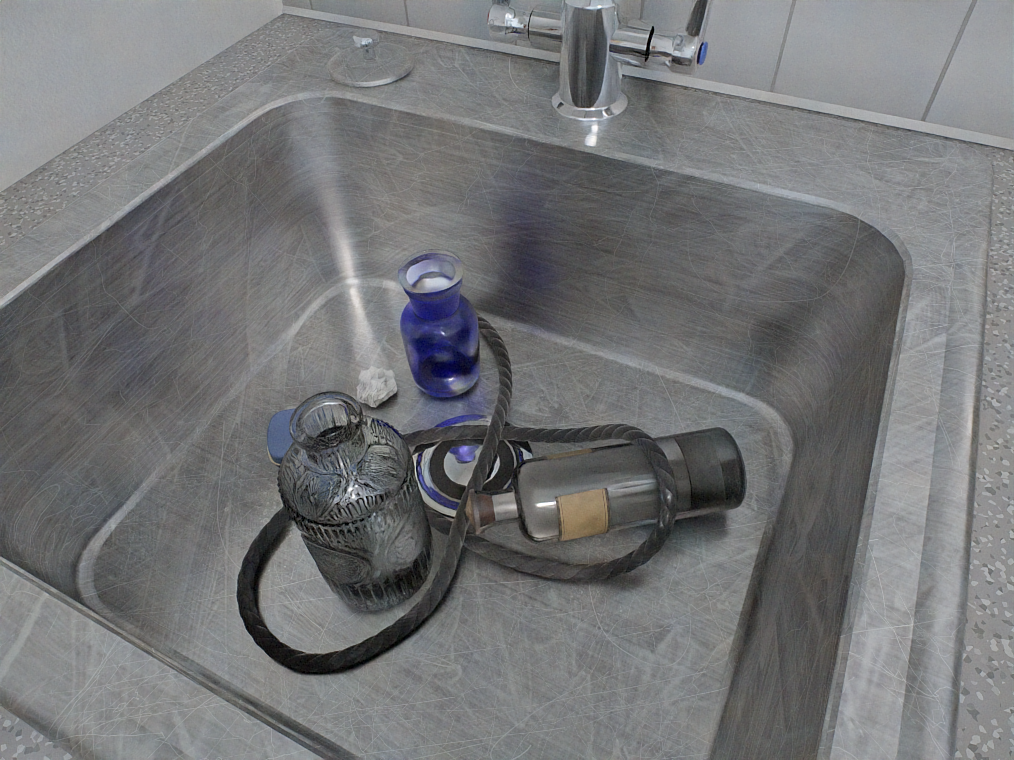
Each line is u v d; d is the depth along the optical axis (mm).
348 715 395
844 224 411
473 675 407
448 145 504
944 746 218
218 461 513
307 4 608
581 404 535
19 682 241
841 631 248
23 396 402
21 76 456
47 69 470
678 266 484
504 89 510
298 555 461
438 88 514
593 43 435
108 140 489
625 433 446
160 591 447
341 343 587
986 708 229
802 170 430
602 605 432
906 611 249
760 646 365
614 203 474
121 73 520
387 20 584
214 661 417
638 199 464
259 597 443
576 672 406
